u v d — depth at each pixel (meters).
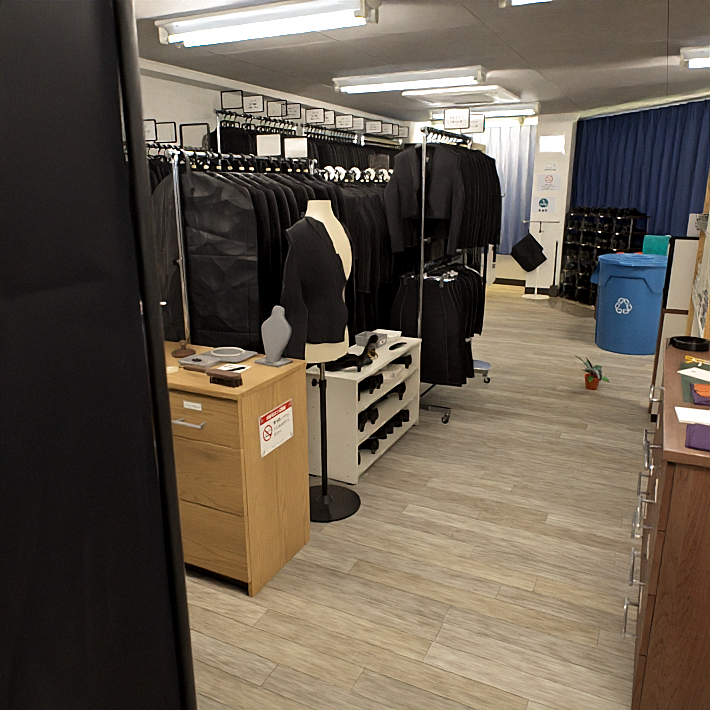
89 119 0.636
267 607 2.252
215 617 2.201
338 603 2.273
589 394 4.529
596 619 2.186
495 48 4.146
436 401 4.391
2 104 0.556
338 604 2.267
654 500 1.907
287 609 2.241
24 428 0.618
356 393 3.019
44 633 0.673
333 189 3.405
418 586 2.368
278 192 2.929
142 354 0.735
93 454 0.703
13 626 0.628
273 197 2.845
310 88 5.838
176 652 0.865
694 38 3.876
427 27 3.588
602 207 7.928
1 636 0.614
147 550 0.791
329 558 2.547
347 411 3.064
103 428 0.709
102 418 0.705
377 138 8.692
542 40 3.919
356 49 4.165
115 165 0.670
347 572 2.455
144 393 0.746
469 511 2.911
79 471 0.691
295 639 2.093
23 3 0.559
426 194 3.692
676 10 3.251
